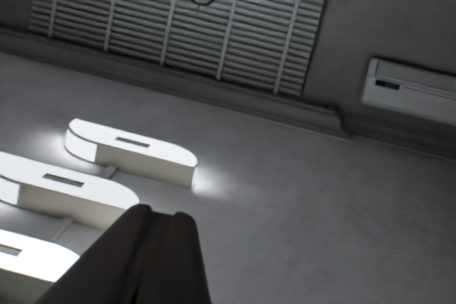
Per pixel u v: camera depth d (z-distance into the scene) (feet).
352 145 16.340
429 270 11.426
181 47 17.098
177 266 0.208
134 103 15.848
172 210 11.469
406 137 17.062
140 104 15.871
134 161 12.341
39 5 17.134
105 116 14.726
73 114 14.449
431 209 13.800
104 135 12.730
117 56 17.280
